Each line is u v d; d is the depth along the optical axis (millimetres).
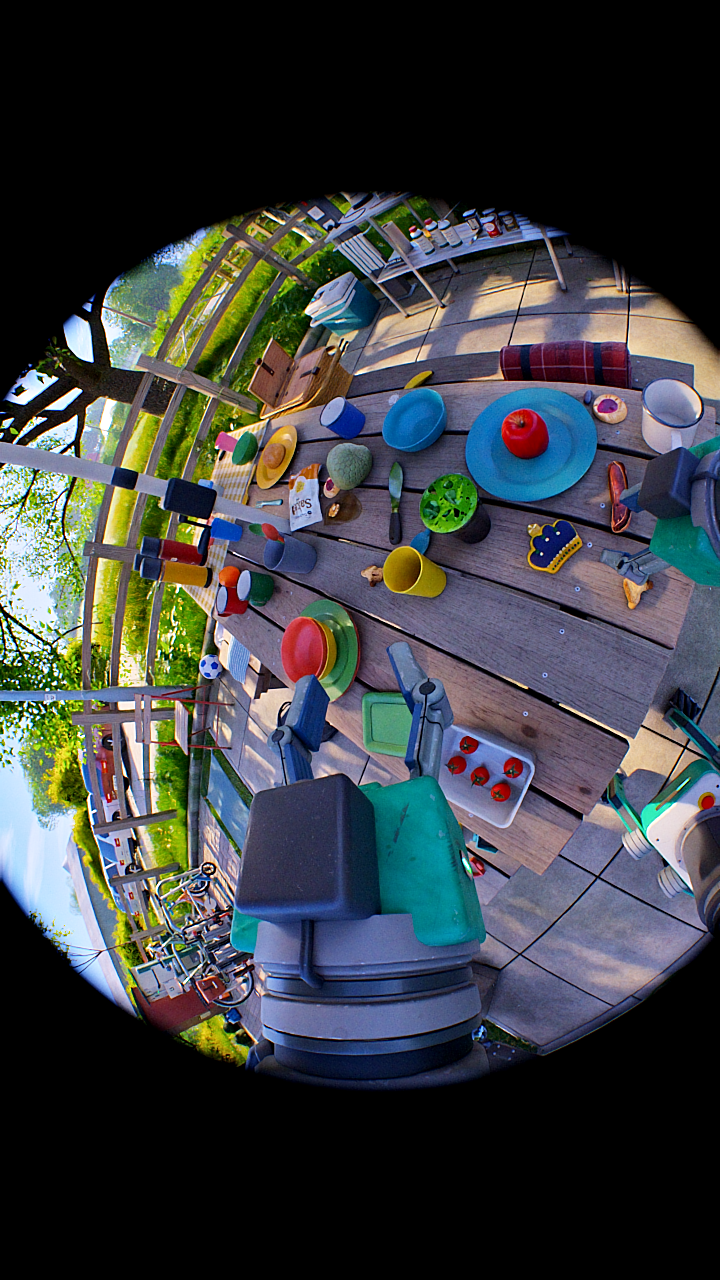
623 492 215
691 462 100
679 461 103
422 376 900
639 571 185
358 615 665
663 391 259
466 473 518
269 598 878
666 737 796
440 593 544
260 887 58
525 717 446
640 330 725
